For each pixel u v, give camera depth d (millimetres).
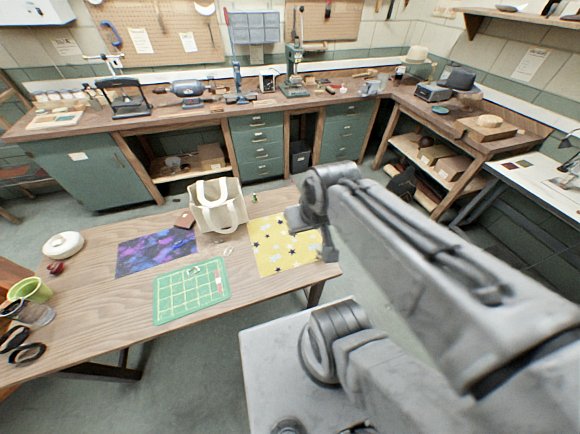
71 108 1727
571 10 1345
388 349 281
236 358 1362
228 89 2011
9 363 707
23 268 1212
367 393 259
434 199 2271
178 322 801
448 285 124
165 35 1725
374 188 229
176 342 1413
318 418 454
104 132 1605
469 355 108
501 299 109
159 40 1735
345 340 327
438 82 1709
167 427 1149
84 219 2088
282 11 1874
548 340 97
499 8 1512
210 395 1240
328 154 2495
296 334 559
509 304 109
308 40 2074
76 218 2094
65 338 758
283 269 954
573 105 1426
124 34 1647
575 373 82
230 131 1935
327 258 342
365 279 1740
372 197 209
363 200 202
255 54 2032
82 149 1638
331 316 392
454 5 1927
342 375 306
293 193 1290
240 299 863
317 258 995
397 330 1492
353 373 280
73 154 1642
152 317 811
